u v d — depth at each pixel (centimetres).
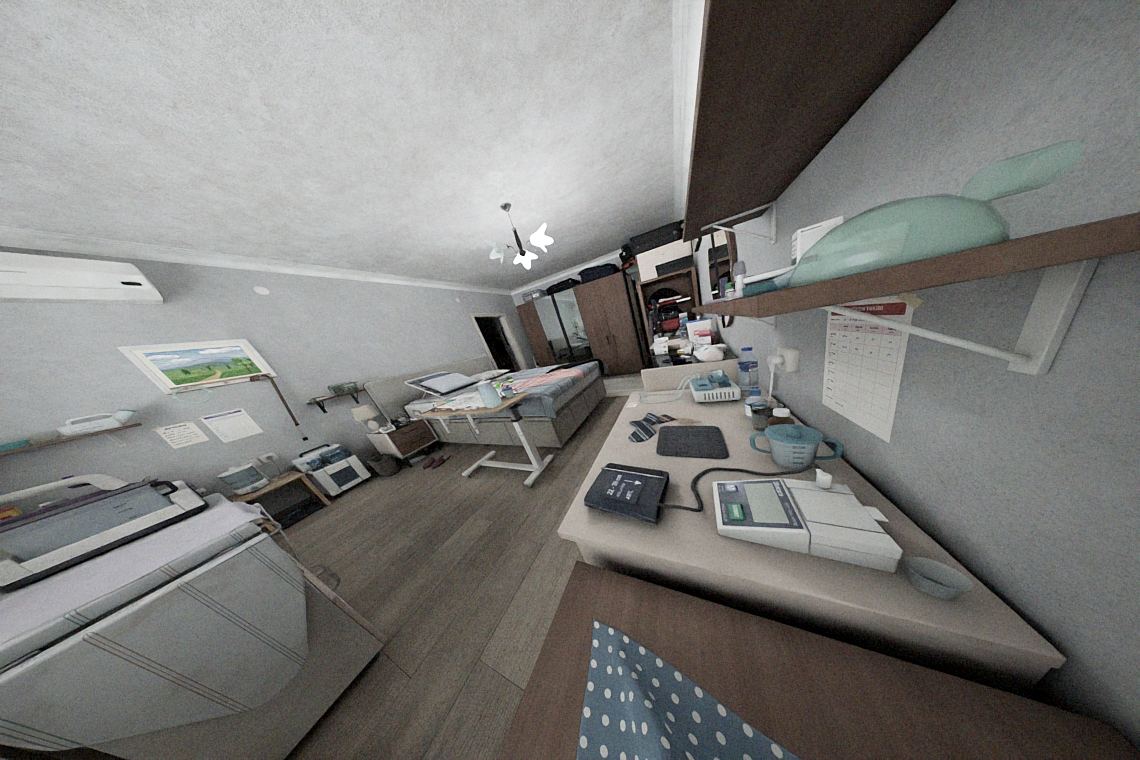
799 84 27.5
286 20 77.9
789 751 20.3
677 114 148.7
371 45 88.2
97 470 142.8
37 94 82.1
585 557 45.8
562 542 116.5
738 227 96.8
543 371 302.2
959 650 23.9
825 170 42.8
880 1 20.7
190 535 64.0
